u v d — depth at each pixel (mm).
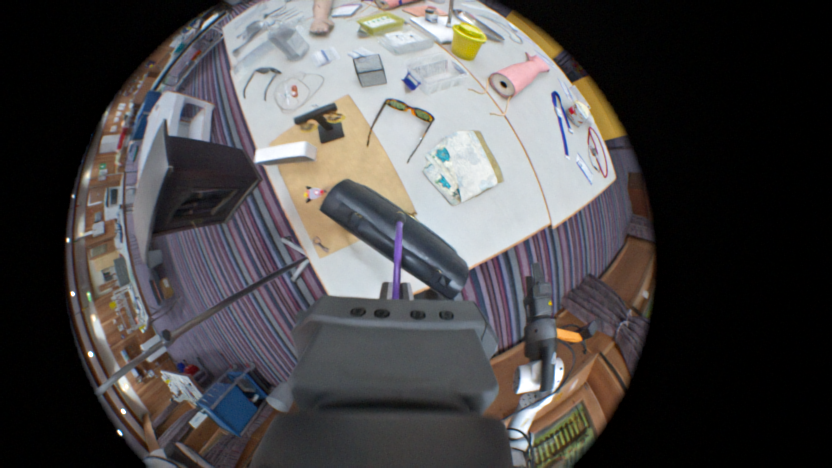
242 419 1306
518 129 343
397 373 63
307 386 58
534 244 1025
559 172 334
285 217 1364
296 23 318
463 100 365
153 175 490
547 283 276
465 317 88
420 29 278
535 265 325
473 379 54
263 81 448
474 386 51
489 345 85
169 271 2018
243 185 1240
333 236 544
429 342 78
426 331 85
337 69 403
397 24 262
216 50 921
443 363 65
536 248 1027
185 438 1052
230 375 1845
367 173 482
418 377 59
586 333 171
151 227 594
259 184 1343
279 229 1398
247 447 1125
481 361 62
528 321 311
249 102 482
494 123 363
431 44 304
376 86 406
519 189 400
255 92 466
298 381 59
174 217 859
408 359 69
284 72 427
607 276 687
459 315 90
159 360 2999
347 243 541
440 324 86
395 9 236
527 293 364
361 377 61
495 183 358
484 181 365
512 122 342
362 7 250
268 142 513
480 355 65
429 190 465
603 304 550
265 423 1545
